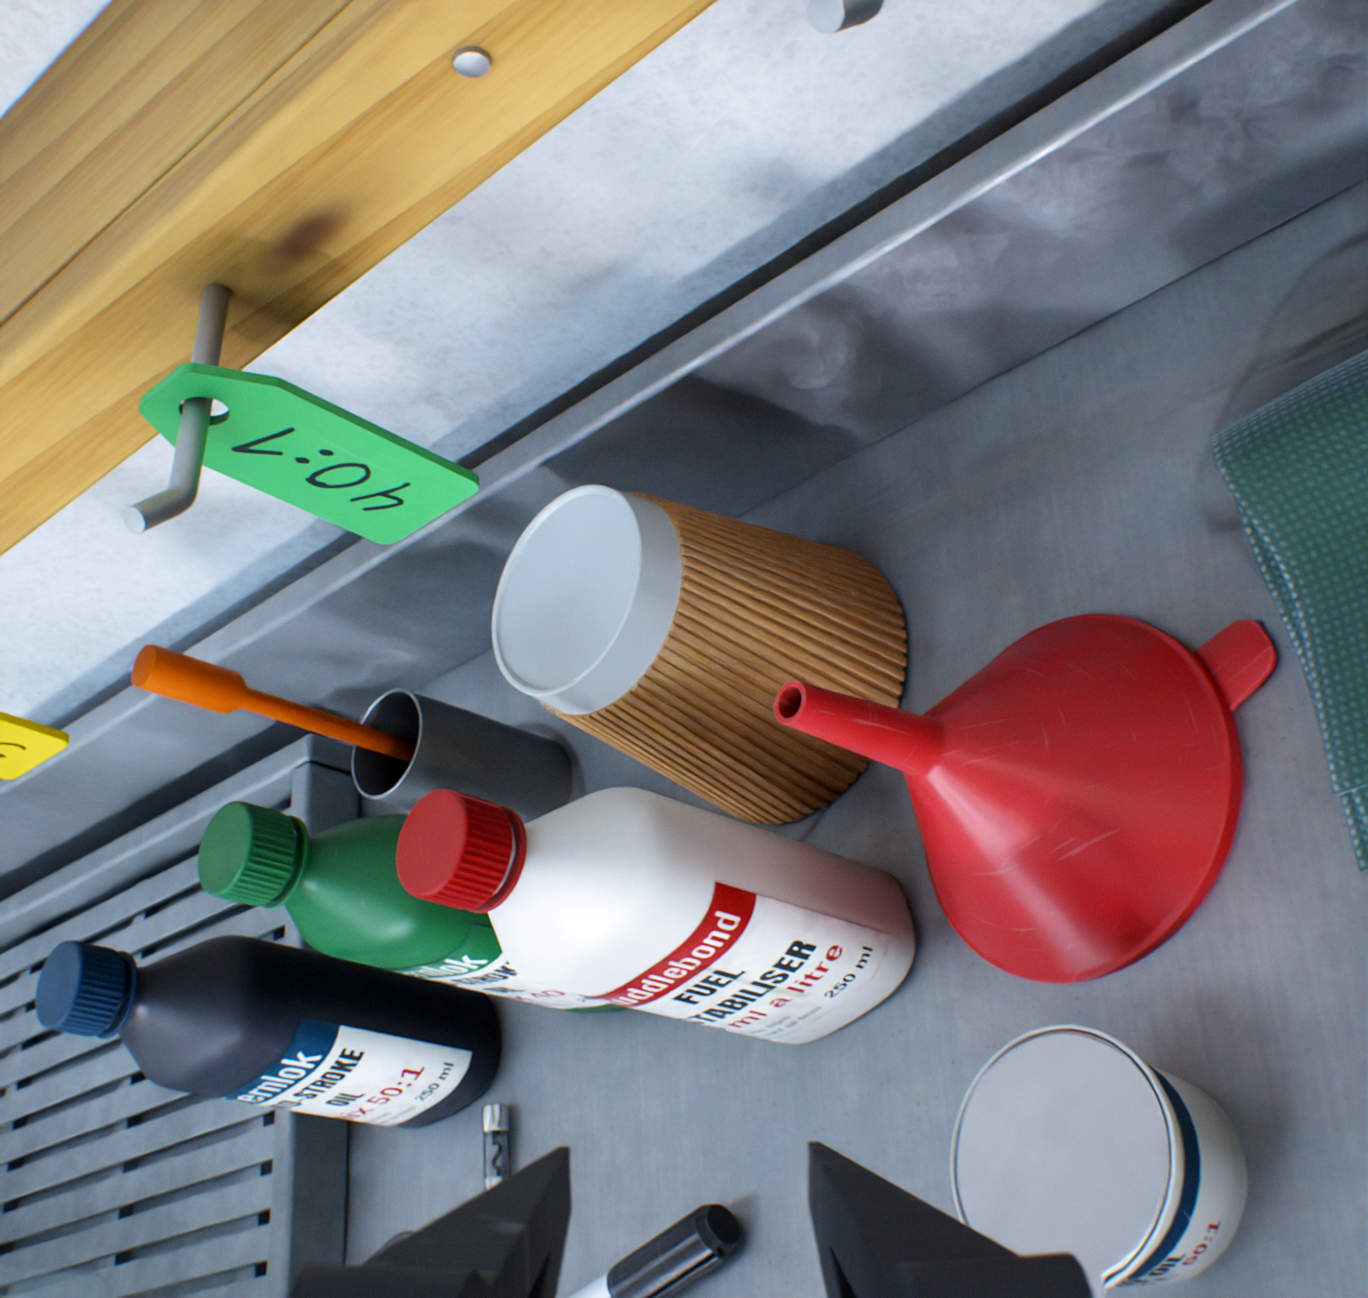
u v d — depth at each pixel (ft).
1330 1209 1.616
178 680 2.190
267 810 2.003
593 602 1.996
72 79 1.797
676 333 2.291
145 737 2.946
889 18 1.850
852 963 1.947
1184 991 1.775
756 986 1.920
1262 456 1.770
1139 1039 1.794
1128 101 1.779
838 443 2.280
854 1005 2.006
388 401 2.394
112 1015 2.162
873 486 2.268
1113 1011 1.823
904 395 2.195
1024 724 1.786
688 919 1.801
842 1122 2.020
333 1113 2.413
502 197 2.060
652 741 2.055
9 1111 3.286
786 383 2.164
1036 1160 1.657
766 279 2.205
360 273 1.608
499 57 1.392
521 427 2.458
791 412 2.217
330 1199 2.572
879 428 2.254
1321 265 1.902
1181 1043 1.762
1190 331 1.996
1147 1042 1.787
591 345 2.306
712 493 2.370
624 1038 2.298
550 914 1.778
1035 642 1.933
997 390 2.169
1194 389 1.970
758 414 2.218
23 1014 3.355
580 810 1.795
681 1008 1.933
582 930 1.782
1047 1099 1.668
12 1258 3.129
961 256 1.973
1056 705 1.802
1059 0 1.838
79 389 1.741
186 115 1.571
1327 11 1.686
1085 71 1.925
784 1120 2.079
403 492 1.677
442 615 2.628
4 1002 3.421
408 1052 2.346
